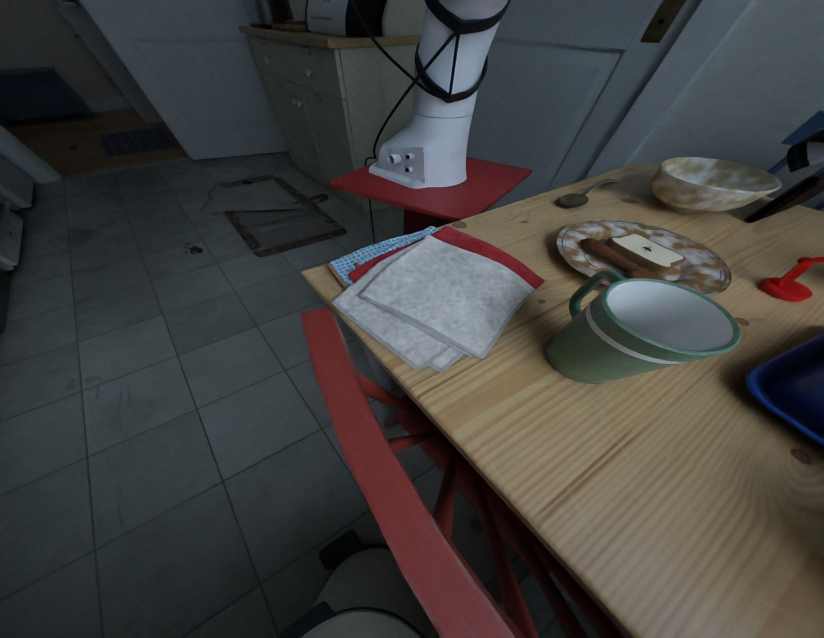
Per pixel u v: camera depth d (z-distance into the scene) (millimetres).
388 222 1677
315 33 1162
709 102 693
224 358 1030
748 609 149
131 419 877
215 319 1155
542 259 352
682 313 191
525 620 137
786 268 344
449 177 573
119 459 801
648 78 749
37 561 654
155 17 1601
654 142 813
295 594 621
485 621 83
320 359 143
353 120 1257
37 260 1405
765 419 218
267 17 1286
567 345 215
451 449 444
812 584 156
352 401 128
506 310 281
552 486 186
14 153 1813
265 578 638
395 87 1235
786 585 155
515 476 190
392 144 562
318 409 904
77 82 3023
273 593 622
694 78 682
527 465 194
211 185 1991
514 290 289
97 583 630
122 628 586
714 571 159
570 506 179
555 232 394
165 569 647
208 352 1047
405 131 538
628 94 797
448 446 447
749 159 697
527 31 889
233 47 1798
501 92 1060
